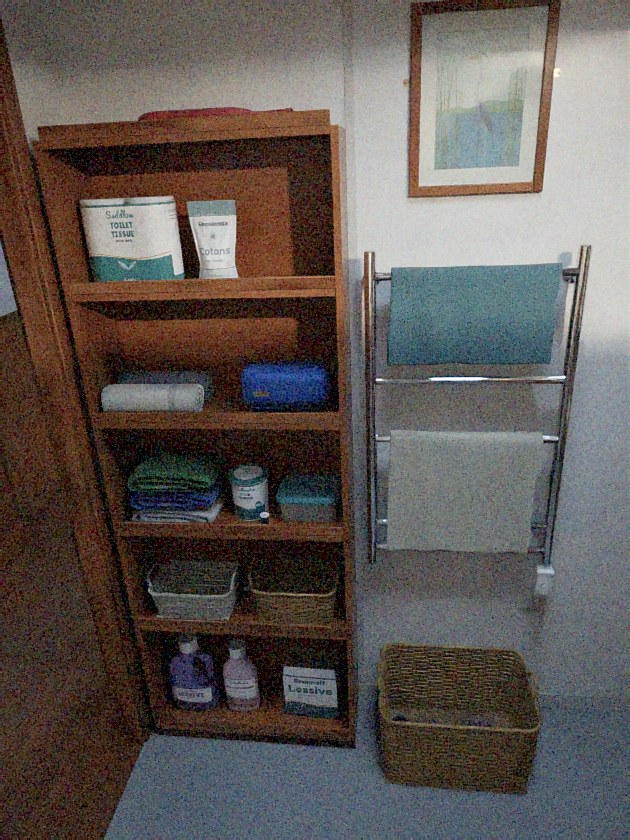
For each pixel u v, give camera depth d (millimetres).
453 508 1607
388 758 1724
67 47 1362
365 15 1274
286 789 1760
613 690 1923
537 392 1560
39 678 2191
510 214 1397
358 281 1498
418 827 1643
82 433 1508
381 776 1784
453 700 1962
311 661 1930
